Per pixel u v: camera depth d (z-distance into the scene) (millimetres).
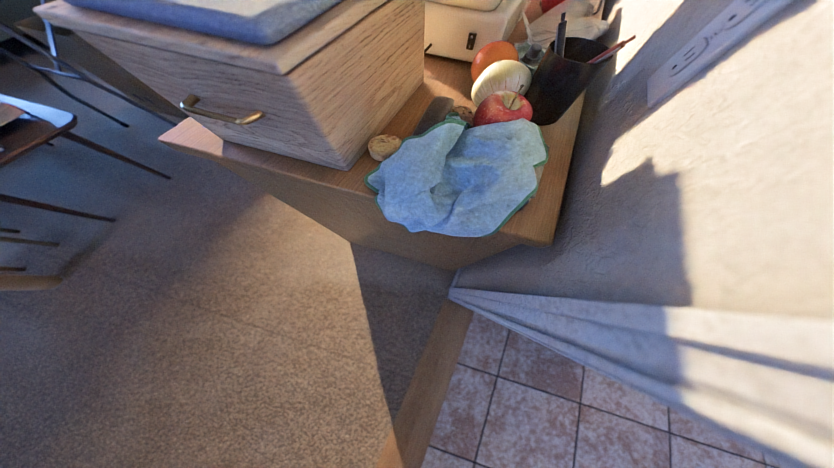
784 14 133
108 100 1364
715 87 156
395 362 794
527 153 210
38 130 703
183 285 886
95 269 901
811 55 111
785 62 121
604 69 384
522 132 216
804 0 126
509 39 448
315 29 156
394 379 771
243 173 369
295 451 678
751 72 137
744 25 151
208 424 698
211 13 132
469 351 820
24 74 1447
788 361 70
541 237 245
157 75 191
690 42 195
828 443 63
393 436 700
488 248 381
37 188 1062
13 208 1010
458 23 336
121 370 753
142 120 1297
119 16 154
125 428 687
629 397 774
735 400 81
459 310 879
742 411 79
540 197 270
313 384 756
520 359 814
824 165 90
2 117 675
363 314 863
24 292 852
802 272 83
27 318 812
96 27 152
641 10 347
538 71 272
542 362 813
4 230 924
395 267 954
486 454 692
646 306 118
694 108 165
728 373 84
